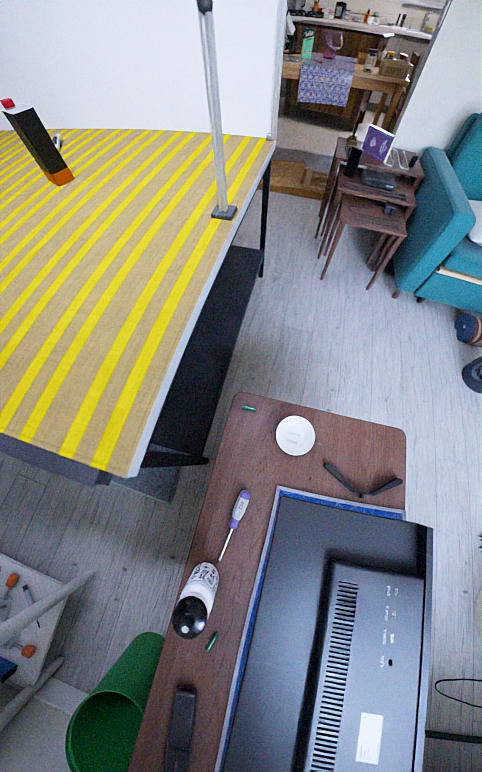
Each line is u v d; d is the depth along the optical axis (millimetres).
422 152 1264
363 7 2465
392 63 1404
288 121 2788
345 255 1602
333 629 430
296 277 1491
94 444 330
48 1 531
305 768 330
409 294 1466
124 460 323
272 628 453
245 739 367
